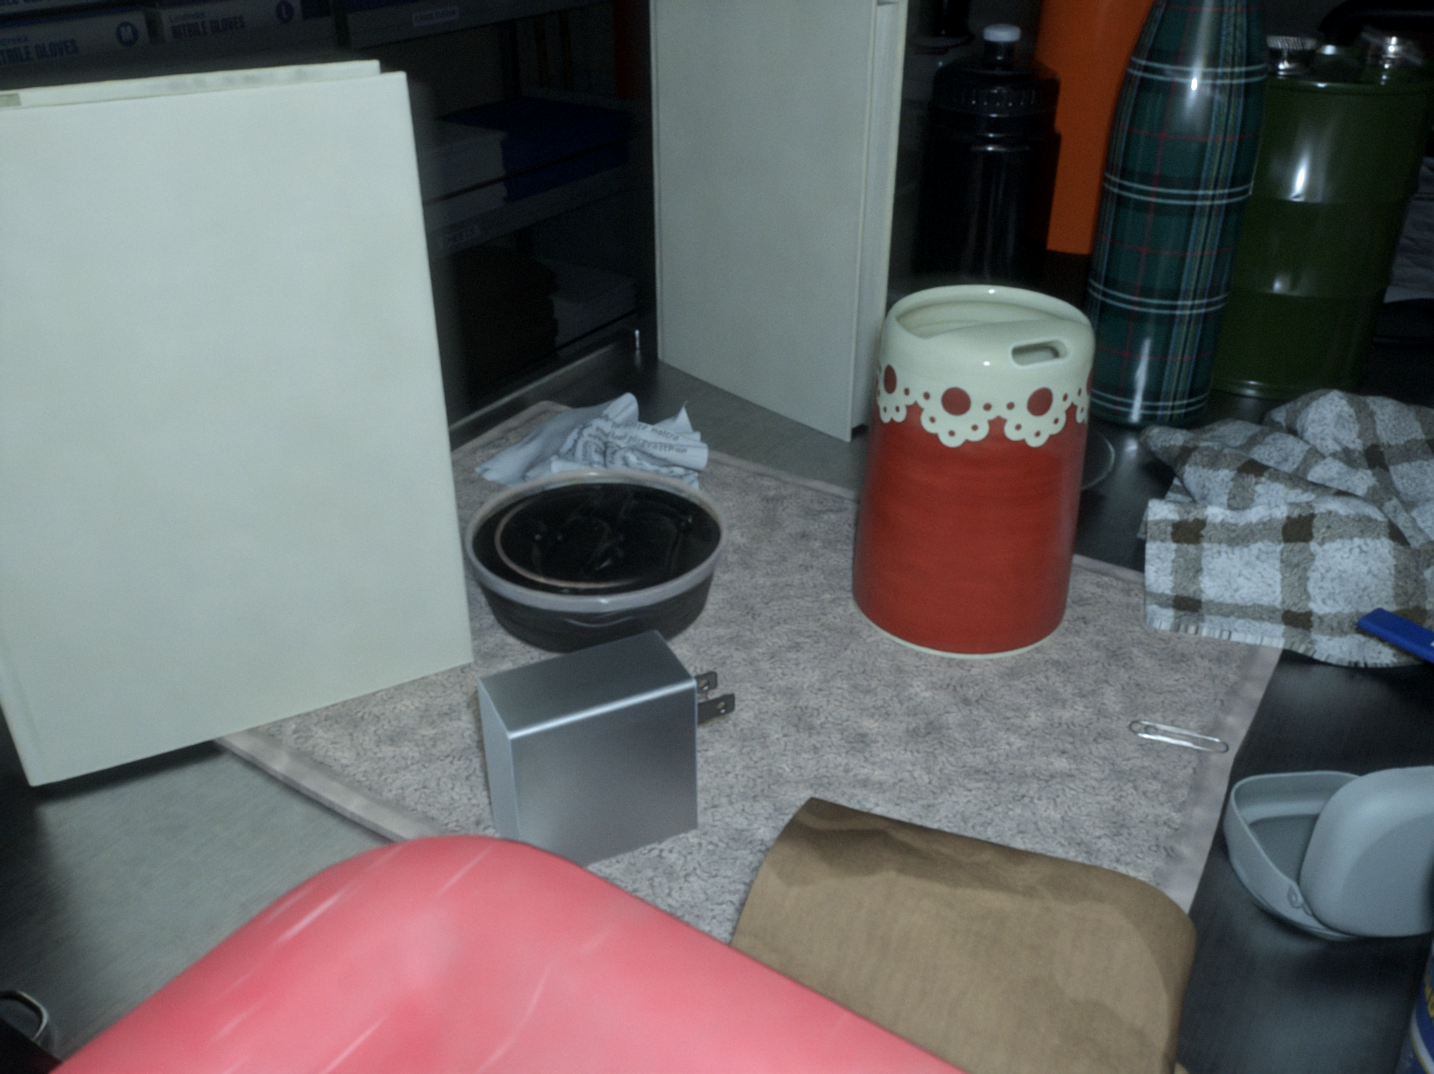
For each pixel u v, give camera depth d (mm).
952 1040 295
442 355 2441
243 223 364
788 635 490
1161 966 311
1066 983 301
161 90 360
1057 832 397
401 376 409
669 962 144
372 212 381
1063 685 462
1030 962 304
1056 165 659
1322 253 651
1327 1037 336
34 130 330
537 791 359
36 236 341
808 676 467
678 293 704
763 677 466
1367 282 665
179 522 395
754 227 640
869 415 657
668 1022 137
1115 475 615
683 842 393
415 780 417
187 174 351
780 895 316
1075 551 553
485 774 420
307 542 419
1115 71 683
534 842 368
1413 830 328
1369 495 535
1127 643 485
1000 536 450
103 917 371
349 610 438
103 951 360
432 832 396
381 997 145
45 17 1641
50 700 402
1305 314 668
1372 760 433
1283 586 499
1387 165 631
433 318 406
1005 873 325
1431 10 1083
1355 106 614
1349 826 331
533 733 349
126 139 340
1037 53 713
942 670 470
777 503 581
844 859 324
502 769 364
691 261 686
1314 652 480
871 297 622
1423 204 1000
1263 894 373
